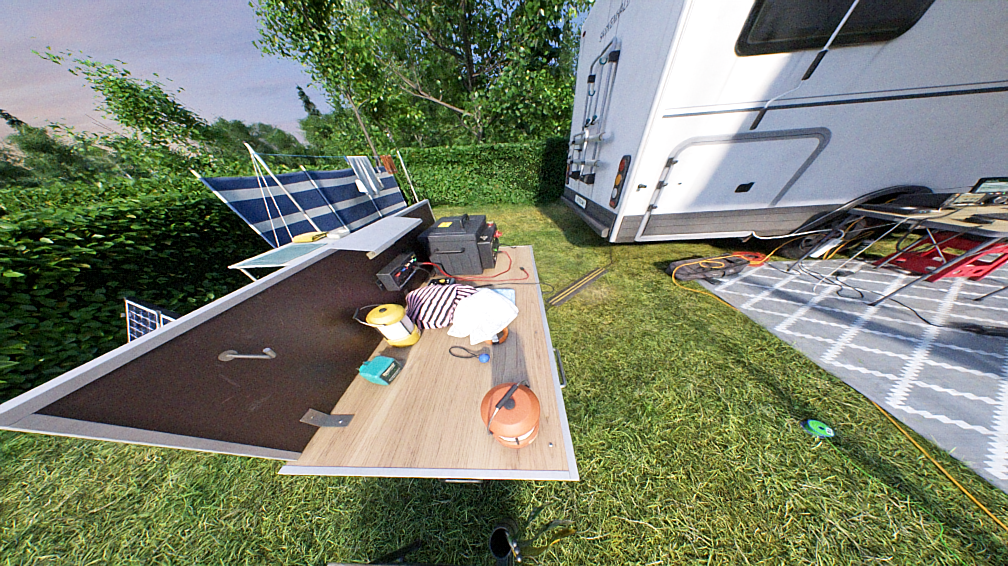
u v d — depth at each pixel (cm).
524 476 33.0
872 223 180.7
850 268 190.7
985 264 159.6
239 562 67.1
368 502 77.4
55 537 74.0
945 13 98.6
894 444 82.4
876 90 117.8
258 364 32.3
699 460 82.2
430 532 70.5
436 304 64.4
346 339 48.6
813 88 117.6
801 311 147.6
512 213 457.5
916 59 109.2
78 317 133.4
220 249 199.4
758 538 65.2
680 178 151.9
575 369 119.9
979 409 90.7
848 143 135.7
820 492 72.8
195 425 25.9
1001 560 59.4
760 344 126.7
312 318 41.1
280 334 35.5
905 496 70.8
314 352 41.1
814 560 61.3
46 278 122.3
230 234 208.0
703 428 91.2
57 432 18.3
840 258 207.7
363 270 55.2
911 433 85.3
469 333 59.0
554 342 138.0
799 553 62.3
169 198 170.7
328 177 270.5
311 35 334.2
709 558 62.2
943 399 94.7
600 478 79.4
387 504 76.9
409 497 78.2
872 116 125.9
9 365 113.3
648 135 134.0
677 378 111.5
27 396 17.5
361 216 323.4
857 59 109.5
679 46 107.2
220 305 28.6
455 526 71.1
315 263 42.3
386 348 58.1
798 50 107.6
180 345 25.1
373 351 57.0
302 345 38.9
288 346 36.6
